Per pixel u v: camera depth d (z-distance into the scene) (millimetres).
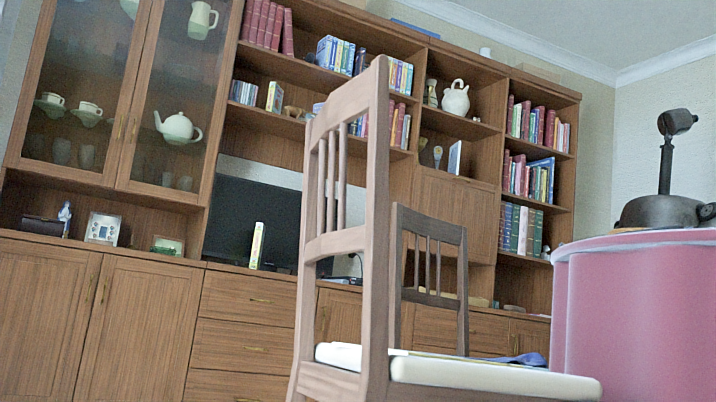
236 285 2683
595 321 1286
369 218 981
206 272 2635
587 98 4514
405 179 3413
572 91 3987
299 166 3382
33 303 2330
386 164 993
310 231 1319
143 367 2475
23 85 2529
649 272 1186
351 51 3353
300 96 3441
